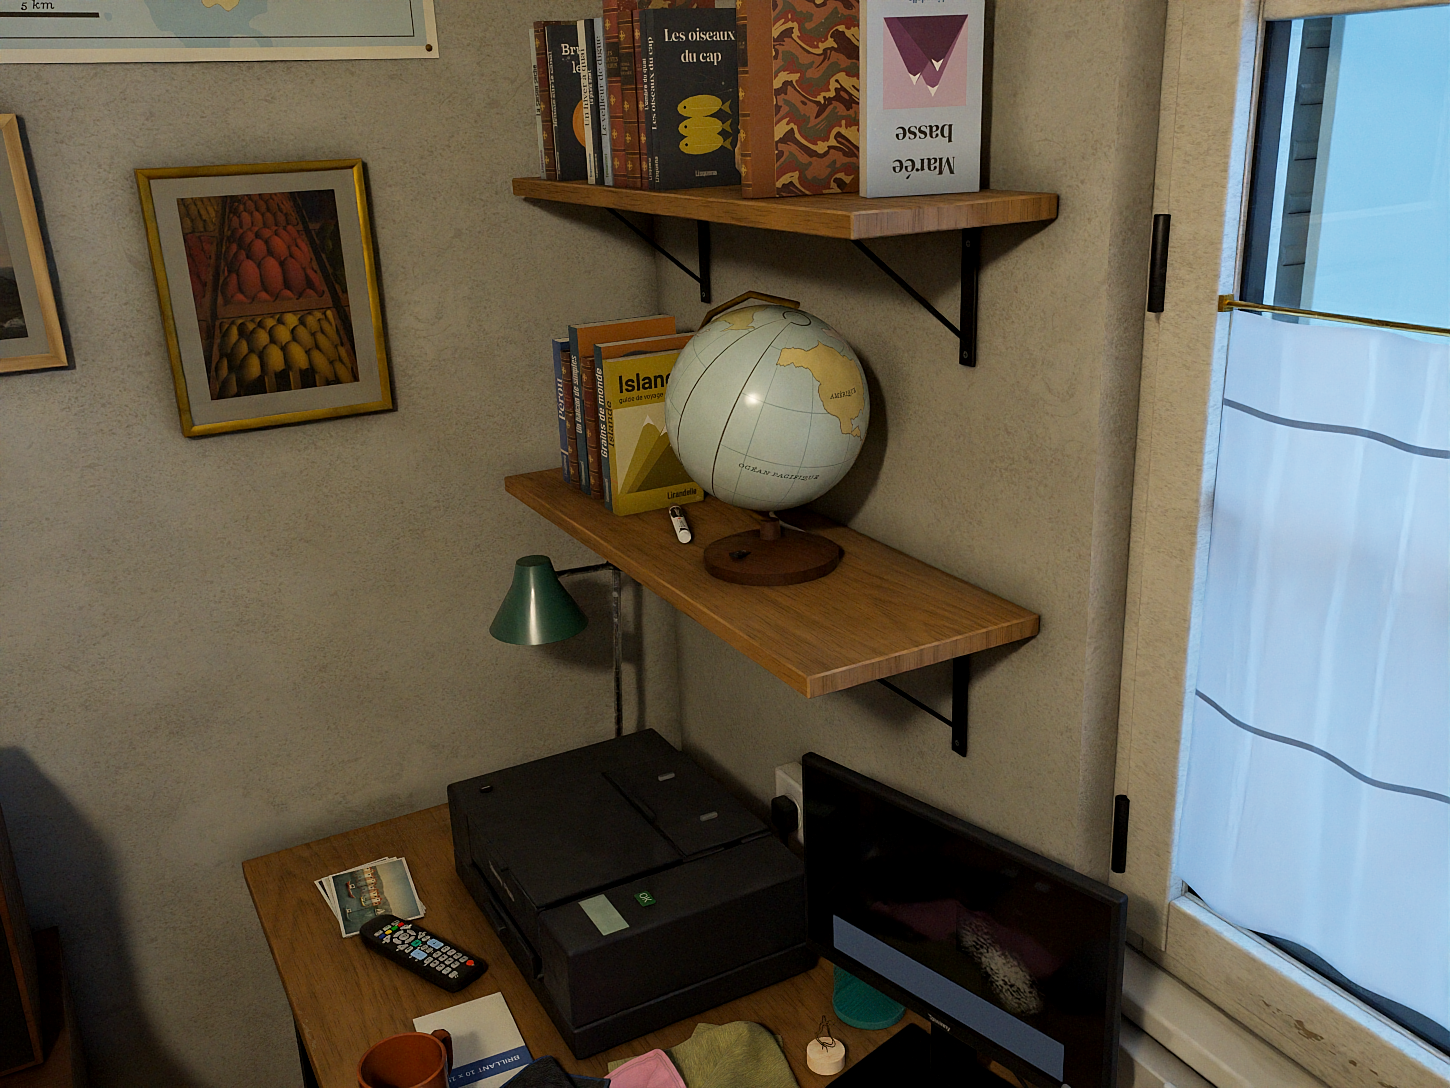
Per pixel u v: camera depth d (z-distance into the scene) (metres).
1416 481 0.923
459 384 1.813
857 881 1.338
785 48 1.203
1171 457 1.135
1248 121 1.030
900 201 1.144
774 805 1.731
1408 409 0.923
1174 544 1.151
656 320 1.715
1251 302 1.043
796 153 1.235
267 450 1.713
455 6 1.680
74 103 1.510
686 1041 1.408
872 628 1.269
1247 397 1.046
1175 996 1.261
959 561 1.392
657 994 1.428
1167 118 1.101
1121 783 1.302
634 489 1.642
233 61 1.576
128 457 1.635
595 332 1.678
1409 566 0.940
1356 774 1.014
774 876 1.476
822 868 1.375
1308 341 0.980
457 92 1.709
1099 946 1.124
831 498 1.596
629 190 1.424
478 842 1.606
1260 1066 1.171
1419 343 0.906
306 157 1.642
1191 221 1.070
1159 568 1.172
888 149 1.176
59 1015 1.552
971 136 1.188
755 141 1.219
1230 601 1.094
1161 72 1.100
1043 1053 1.203
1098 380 1.163
